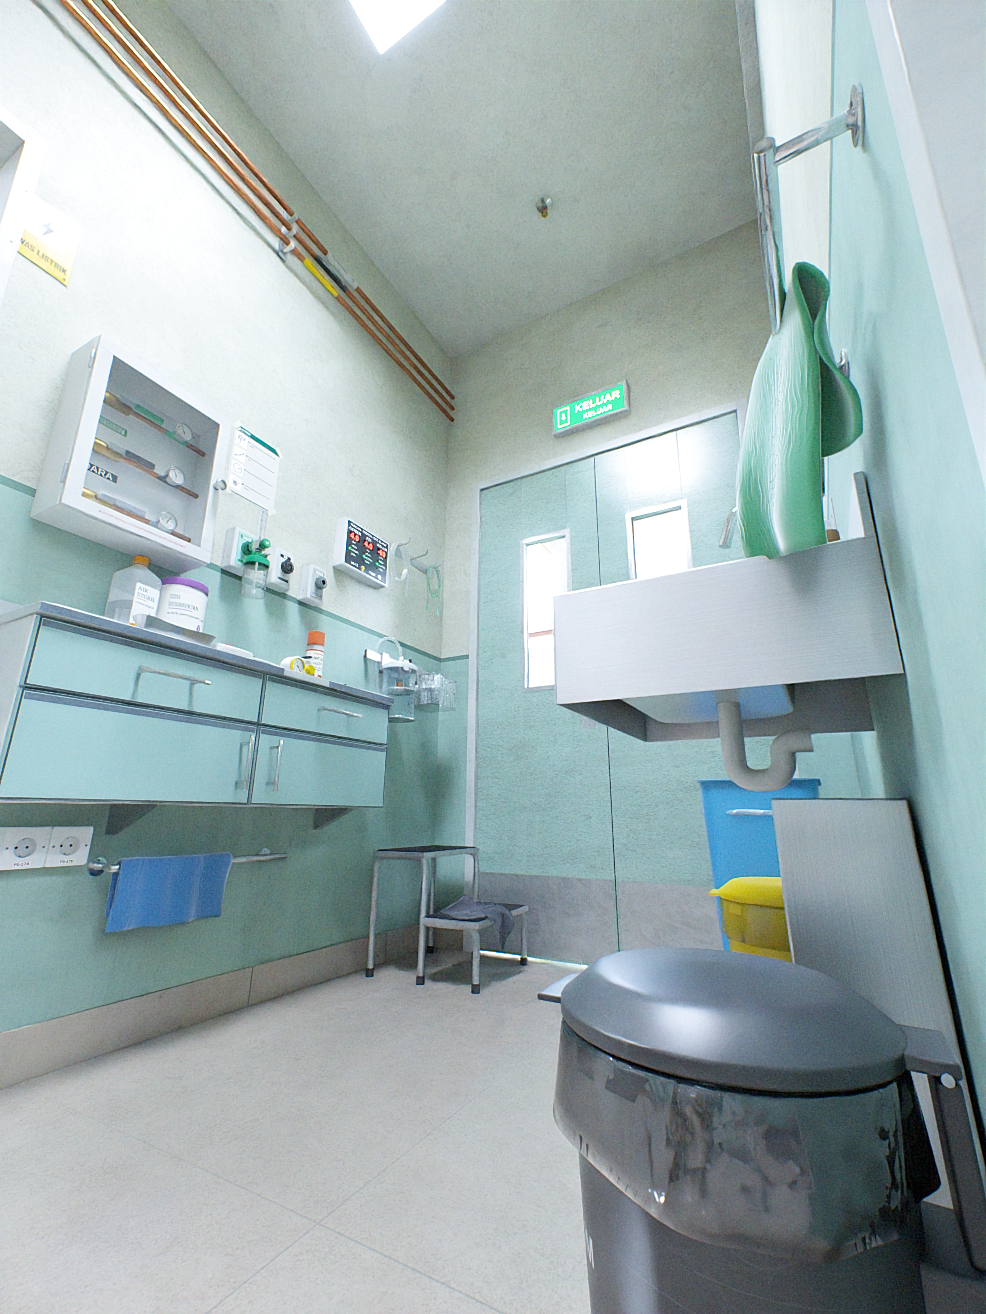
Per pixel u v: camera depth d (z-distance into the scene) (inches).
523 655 98.88
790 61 35.69
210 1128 39.40
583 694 32.30
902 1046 15.89
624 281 108.05
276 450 78.52
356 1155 36.32
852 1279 13.57
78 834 50.65
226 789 56.46
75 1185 33.62
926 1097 25.54
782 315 25.85
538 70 78.81
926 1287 14.36
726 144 87.09
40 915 48.90
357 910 80.42
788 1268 13.58
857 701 42.34
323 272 92.52
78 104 61.46
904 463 19.39
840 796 71.03
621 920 80.33
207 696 55.99
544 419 109.34
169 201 69.37
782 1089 14.18
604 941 80.75
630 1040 15.85
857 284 23.29
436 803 99.80
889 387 20.03
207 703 55.89
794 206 45.12
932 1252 14.86
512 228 99.22
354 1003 65.04
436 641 106.78
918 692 23.03
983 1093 23.51
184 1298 25.91
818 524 23.28
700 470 91.36
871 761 48.79
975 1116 26.42
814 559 28.08
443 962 83.33
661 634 30.93
